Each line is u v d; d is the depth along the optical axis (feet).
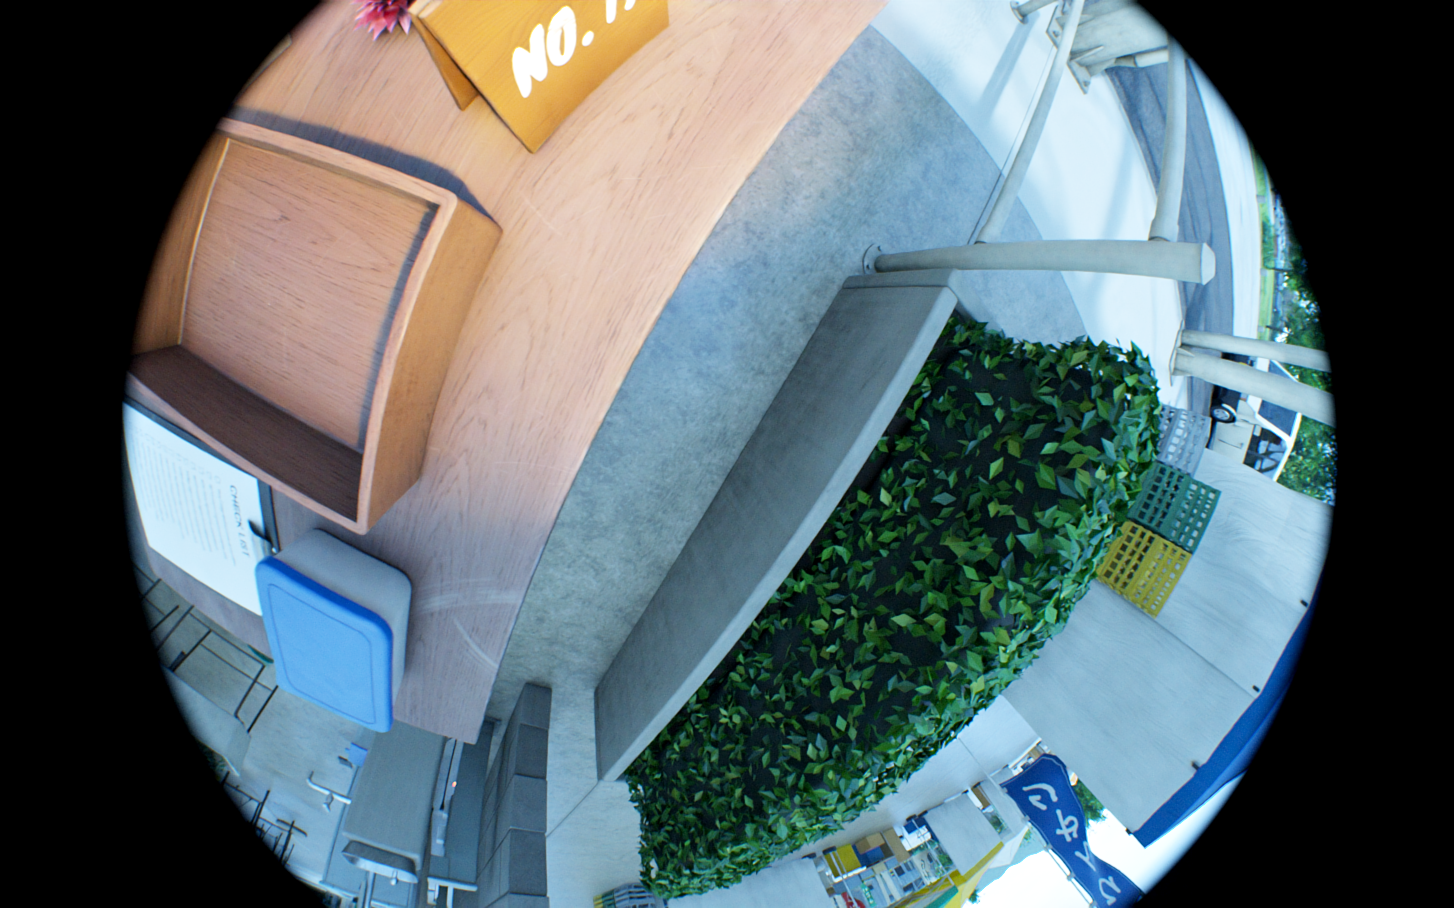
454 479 0.829
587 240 0.735
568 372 0.830
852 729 1.648
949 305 2.102
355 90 0.385
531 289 0.738
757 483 3.092
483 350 0.752
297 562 0.581
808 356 3.260
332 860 1.438
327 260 0.519
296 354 0.557
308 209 0.449
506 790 2.807
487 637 1.015
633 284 0.801
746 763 2.144
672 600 3.480
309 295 0.527
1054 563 1.208
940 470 1.937
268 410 0.538
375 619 0.645
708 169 0.742
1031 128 1.864
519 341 0.771
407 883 1.907
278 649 0.545
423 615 0.924
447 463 0.810
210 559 0.559
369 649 0.638
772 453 3.092
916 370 2.199
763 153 0.760
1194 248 0.766
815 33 0.637
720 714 2.544
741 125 0.715
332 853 1.523
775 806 1.704
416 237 0.589
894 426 2.464
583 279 0.765
